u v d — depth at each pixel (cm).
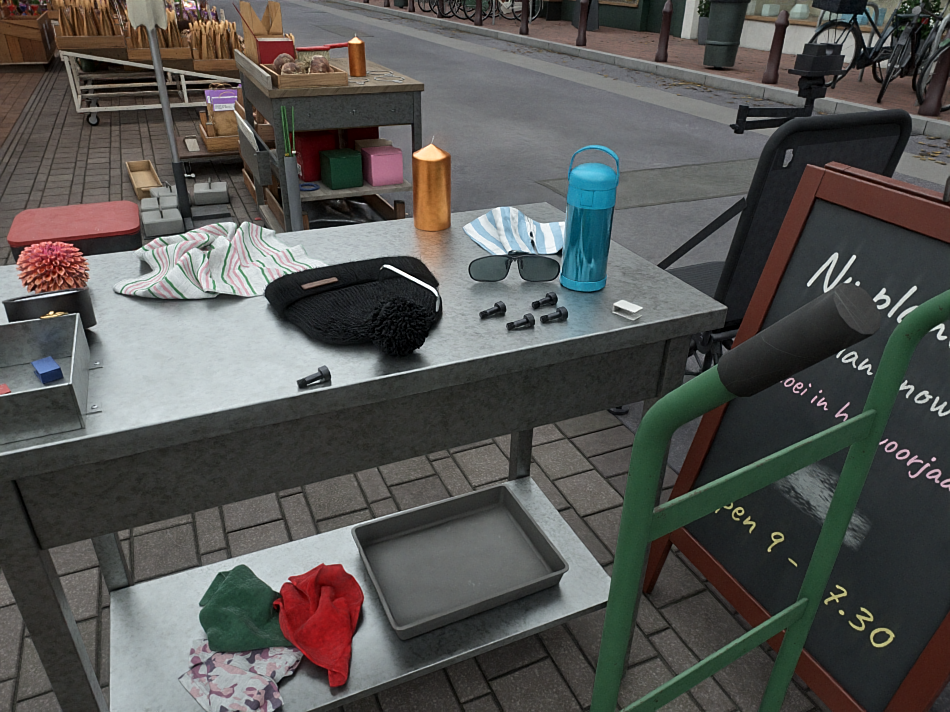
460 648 128.0
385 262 105.5
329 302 94.4
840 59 201.1
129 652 125.8
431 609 135.1
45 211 237.5
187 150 465.9
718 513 146.7
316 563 145.2
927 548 109.4
